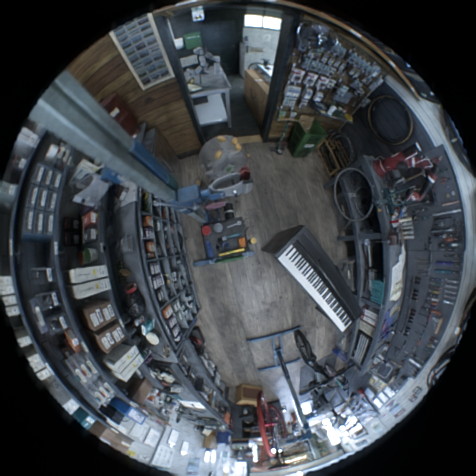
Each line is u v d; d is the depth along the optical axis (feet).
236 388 5.022
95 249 1.401
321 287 3.033
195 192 1.597
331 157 5.361
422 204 1.381
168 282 3.610
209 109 4.997
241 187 1.717
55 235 0.561
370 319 3.180
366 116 2.225
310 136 3.829
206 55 1.727
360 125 2.843
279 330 5.312
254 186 5.574
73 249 1.290
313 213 5.526
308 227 5.501
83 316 0.844
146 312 2.353
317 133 4.135
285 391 5.041
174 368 2.310
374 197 2.356
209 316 5.353
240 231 3.525
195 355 3.723
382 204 2.501
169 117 2.991
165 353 2.217
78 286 0.792
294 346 5.257
